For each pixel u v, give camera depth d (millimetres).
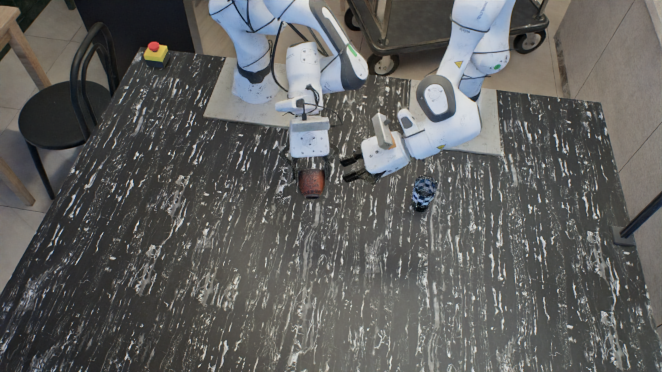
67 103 2157
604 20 2484
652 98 1944
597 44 2523
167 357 1256
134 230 1468
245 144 1672
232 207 1524
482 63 1415
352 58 1250
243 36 1577
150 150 1647
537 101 1828
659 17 1890
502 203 1558
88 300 1339
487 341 1301
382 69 2866
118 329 1295
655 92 1929
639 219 1398
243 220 1498
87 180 1569
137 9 2153
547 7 3418
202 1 2078
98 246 1434
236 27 1532
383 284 1388
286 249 1444
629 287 1402
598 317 1347
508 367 1263
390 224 1503
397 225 1502
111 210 1507
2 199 2392
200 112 1753
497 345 1296
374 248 1454
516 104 1817
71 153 2567
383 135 1136
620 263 1445
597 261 1447
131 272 1390
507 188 1593
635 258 1456
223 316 1322
